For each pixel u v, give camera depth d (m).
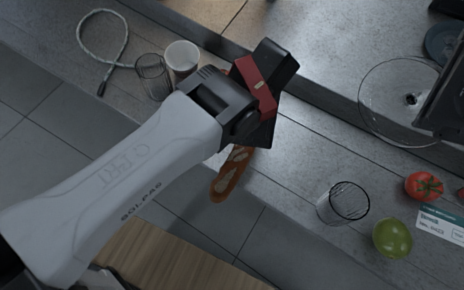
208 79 0.308
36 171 1.540
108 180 0.245
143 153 0.260
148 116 0.698
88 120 1.649
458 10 0.705
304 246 1.389
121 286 0.484
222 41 0.733
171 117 0.281
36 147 1.590
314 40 0.709
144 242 0.656
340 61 0.685
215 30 0.724
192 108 0.289
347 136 0.674
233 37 0.715
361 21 0.727
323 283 1.332
